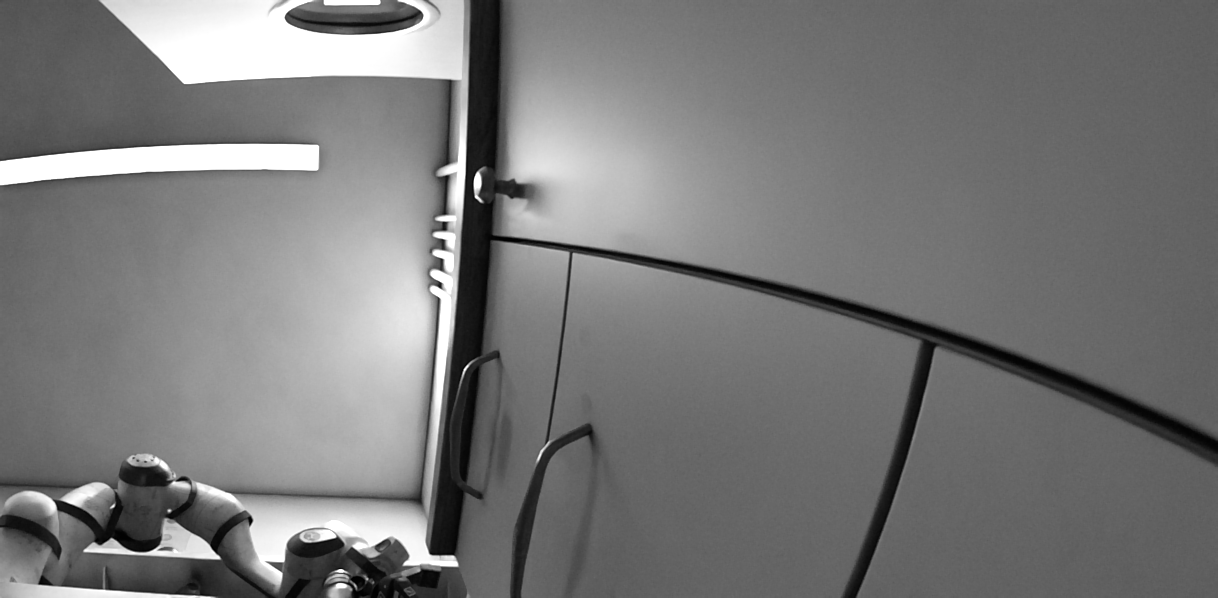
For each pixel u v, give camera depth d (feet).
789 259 0.510
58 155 6.802
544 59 1.143
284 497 8.746
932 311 0.328
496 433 1.659
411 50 3.838
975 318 0.284
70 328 7.902
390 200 7.207
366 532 7.874
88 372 8.147
